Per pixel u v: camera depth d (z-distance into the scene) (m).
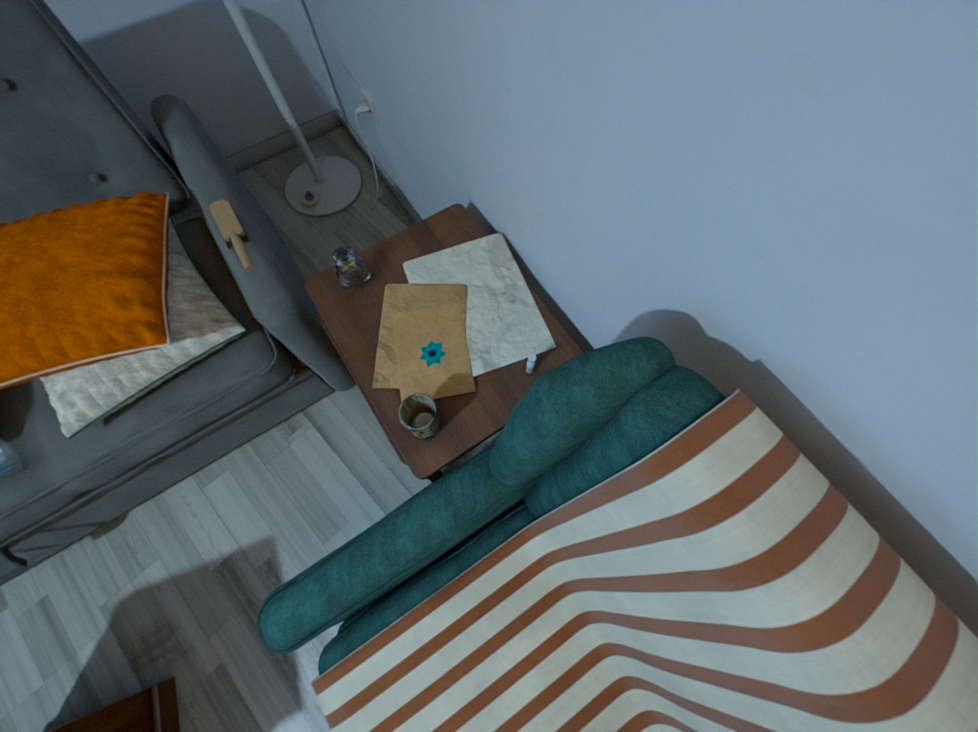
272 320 0.919
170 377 0.977
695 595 0.454
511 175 0.828
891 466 0.450
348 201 1.739
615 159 0.560
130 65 1.374
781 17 0.325
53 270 0.821
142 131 1.065
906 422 0.411
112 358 0.847
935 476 0.414
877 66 0.293
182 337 0.943
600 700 0.742
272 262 0.976
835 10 0.296
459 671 0.754
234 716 1.113
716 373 0.615
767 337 0.501
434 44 0.813
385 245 0.989
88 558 1.260
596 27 0.475
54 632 1.189
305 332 1.007
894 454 0.440
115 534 1.284
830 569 0.364
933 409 0.383
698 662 0.509
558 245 0.816
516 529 0.865
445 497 0.748
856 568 0.367
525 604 0.798
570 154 0.635
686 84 0.420
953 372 0.353
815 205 0.376
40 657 1.167
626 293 0.704
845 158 0.338
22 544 1.099
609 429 0.487
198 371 1.014
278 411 1.296
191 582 1.233
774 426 0.435
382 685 0.749
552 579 0.810
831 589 0.357
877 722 0.336
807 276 0.418
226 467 1.356
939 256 0.320
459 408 0.839
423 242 0.991
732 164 0.423
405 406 0.768
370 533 0.744
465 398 0.847
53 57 0.888
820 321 0.432
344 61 1.391
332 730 0.745
